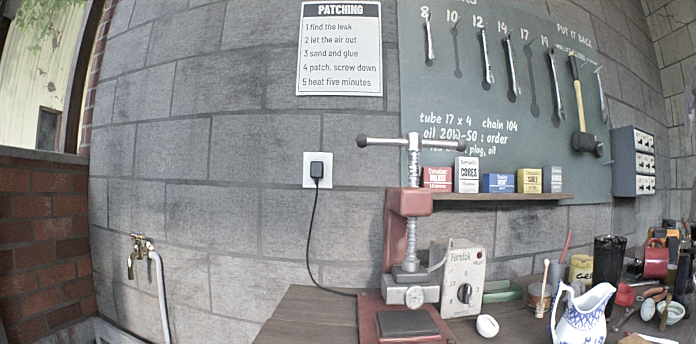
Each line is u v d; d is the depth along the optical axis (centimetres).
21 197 37.9
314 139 72.0
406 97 69.3
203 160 73.3
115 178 75.2
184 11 75.9
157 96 74.9
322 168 69.2
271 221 71.7
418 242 69.8
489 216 69.0
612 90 67.1
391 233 53.9
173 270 72.7
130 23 77.3
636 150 51.8
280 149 72.3
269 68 73.2
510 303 49.5
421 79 69.3
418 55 69.5
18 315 27.5
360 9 72.1
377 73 71.3
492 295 51.4
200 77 74.3
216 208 72.6
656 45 61.6
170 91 74.7
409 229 41.8
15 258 31.9
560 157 66.4
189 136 73.7
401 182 68.7
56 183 57.2
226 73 73.9
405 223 53.8
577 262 49.5
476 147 68.0
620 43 67.0
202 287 72.1
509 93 68.0
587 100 66.2
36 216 45.5
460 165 62.7
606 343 22.4
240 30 74.1
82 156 72.0
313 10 72.8
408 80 69.4
